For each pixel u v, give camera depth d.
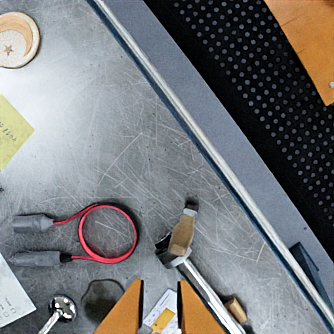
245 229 0.564
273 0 1.325
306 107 1.380
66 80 0.563
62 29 0.553
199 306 0.250
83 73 0.559
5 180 0.598
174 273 0.587
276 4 1.326
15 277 0.621
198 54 1.403
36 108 0.575
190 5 1.384
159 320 0.598
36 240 0.607
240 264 0.572
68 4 0.546
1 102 0.580
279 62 1.367
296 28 1.330
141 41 1.425
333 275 1.467
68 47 0.556
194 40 1.395
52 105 0.571
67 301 0.605
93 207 0.572
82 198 0.587
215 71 1.403
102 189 0.581
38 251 0.609
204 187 0.562
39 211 0.599
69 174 0.584
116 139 0.567
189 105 1.440
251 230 0.563
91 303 0.611
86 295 0.610
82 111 0.567
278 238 0.772
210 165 0.558
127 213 0.569
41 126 0.578
